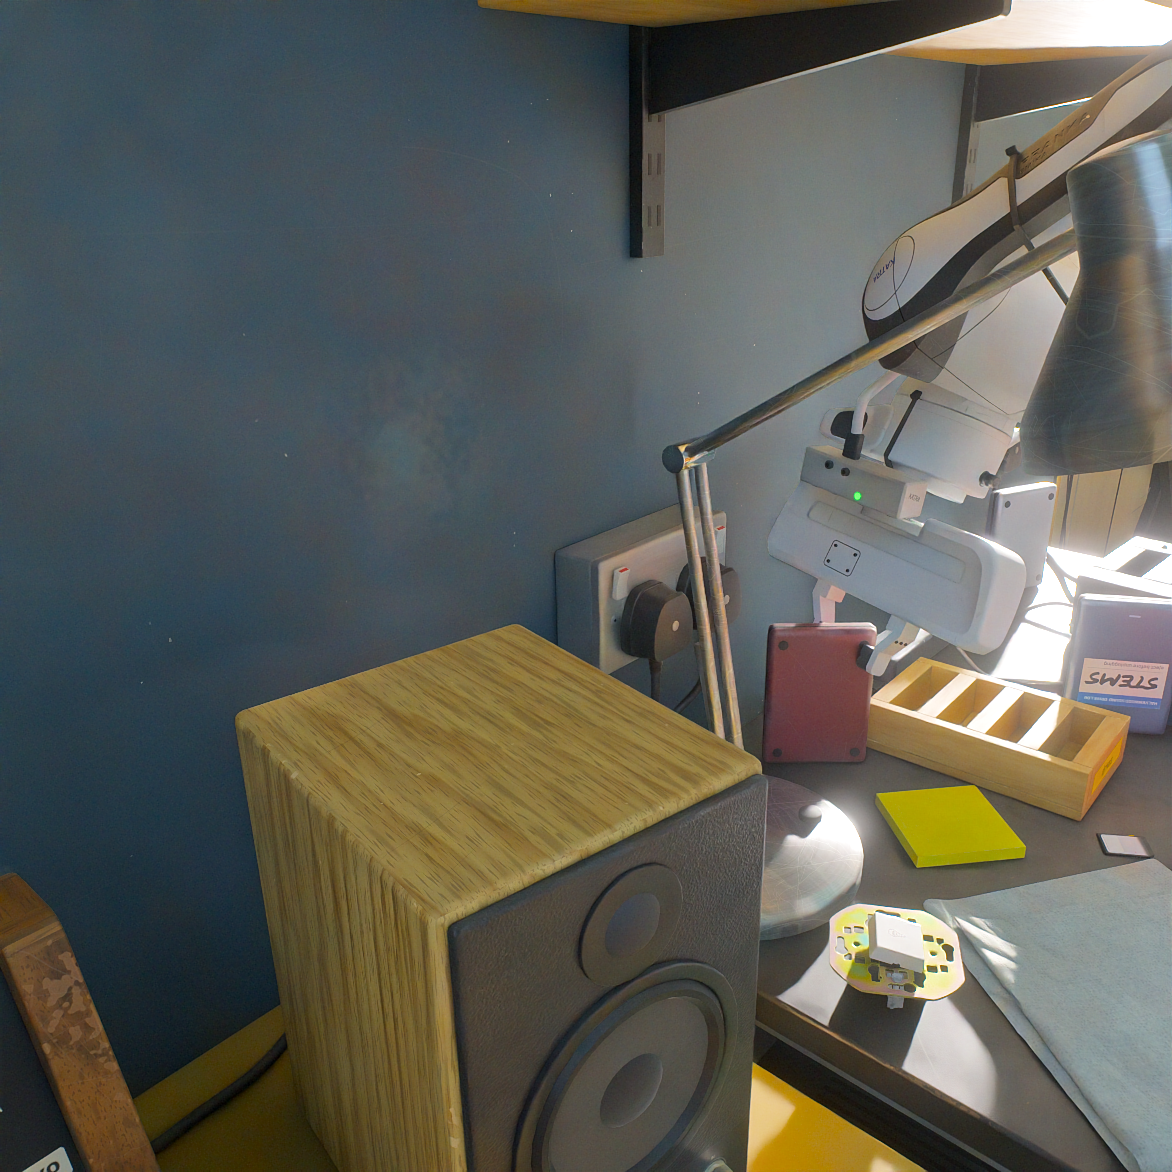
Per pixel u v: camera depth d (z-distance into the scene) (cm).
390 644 63.8
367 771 40.8
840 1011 58.8
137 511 50.0
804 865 67.8
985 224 58.3
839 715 80.7
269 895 47.7
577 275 68.2
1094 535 298.9
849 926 61.8
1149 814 75.7
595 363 71.5
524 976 35.2
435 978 33.9
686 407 80.4
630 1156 42.1
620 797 38.9
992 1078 54.4
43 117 43.0
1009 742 77.5
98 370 47.1
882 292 63.7
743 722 98.9
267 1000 63.3
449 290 60.7
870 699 80.3
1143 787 78.9
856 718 80.7
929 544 74.1
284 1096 55.2
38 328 44.8
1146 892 67.5
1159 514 330.9
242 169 49.8
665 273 74.7
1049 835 73.6
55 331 45.3
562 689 46.8
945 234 60.8
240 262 50.8
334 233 54.3
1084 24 68.0
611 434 74.5
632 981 38.6
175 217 48.0
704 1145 45.5
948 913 65.5
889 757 83.3
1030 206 55.7
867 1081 56.7
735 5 56.6
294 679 59.1
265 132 50.2
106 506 48.8
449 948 33.3
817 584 81.3
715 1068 43.4
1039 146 57.0
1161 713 84.6
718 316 80.6
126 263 46.9
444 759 41.5
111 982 55.1
